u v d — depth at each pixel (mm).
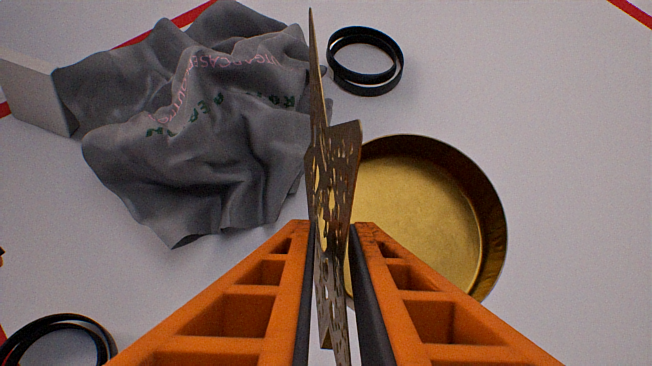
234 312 57
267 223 369
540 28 489
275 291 58
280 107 386
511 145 420
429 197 127
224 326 57
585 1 509
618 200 395
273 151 362
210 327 53
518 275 363
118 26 481
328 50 438
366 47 473
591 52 474
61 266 361
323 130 88
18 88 396
